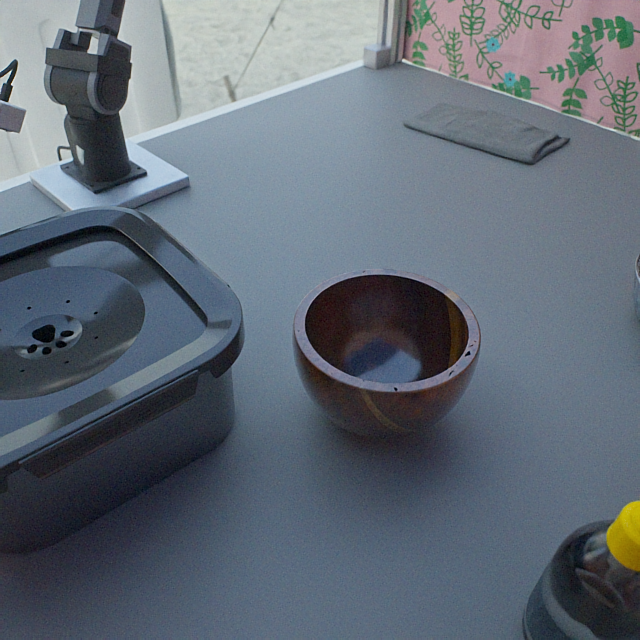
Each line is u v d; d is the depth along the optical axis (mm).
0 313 476
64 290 497
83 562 420
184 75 3386
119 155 779
